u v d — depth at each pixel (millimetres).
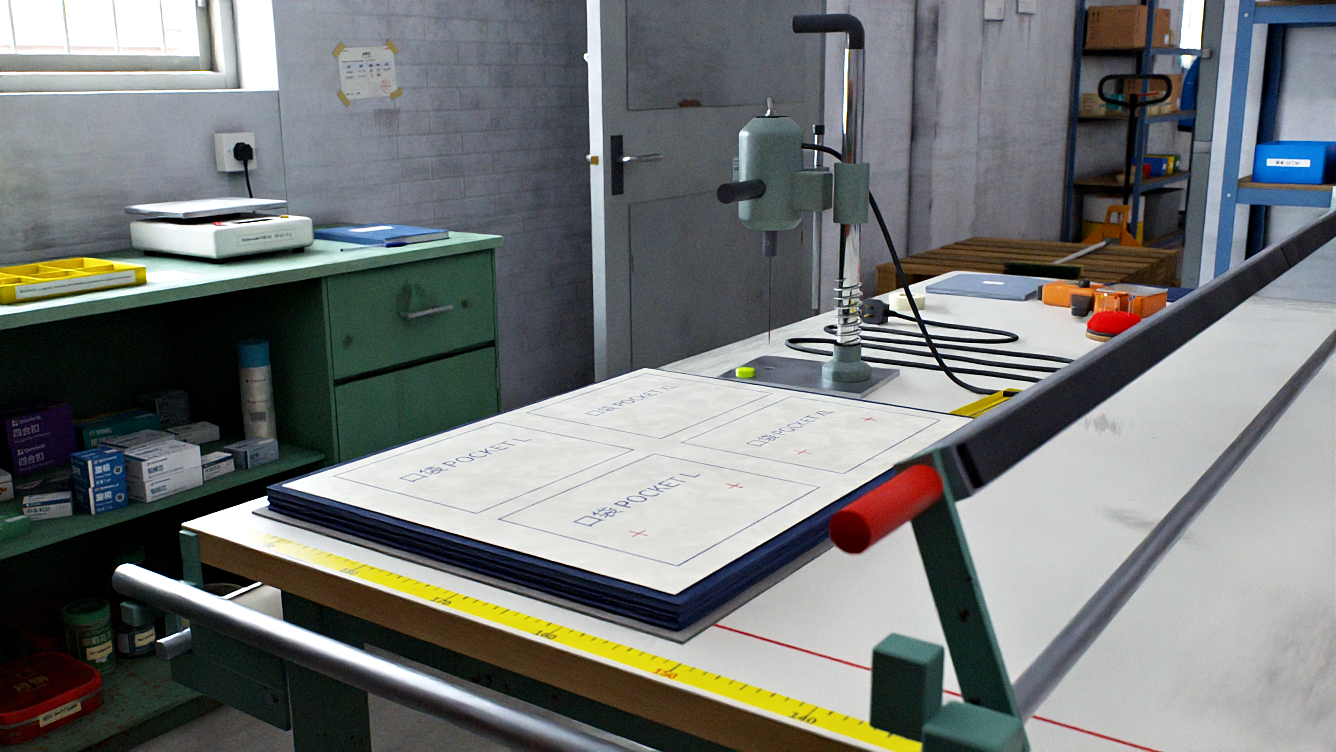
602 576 891
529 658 850
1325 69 3207
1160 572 947
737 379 1532
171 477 2366
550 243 3954
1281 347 1715
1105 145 8653
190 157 2874
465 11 3525
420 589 927
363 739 1128
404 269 2708
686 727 779
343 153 3235
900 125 5934
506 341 3843
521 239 3840
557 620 873
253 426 2615
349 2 3189
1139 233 8056
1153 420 1361
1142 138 7700
